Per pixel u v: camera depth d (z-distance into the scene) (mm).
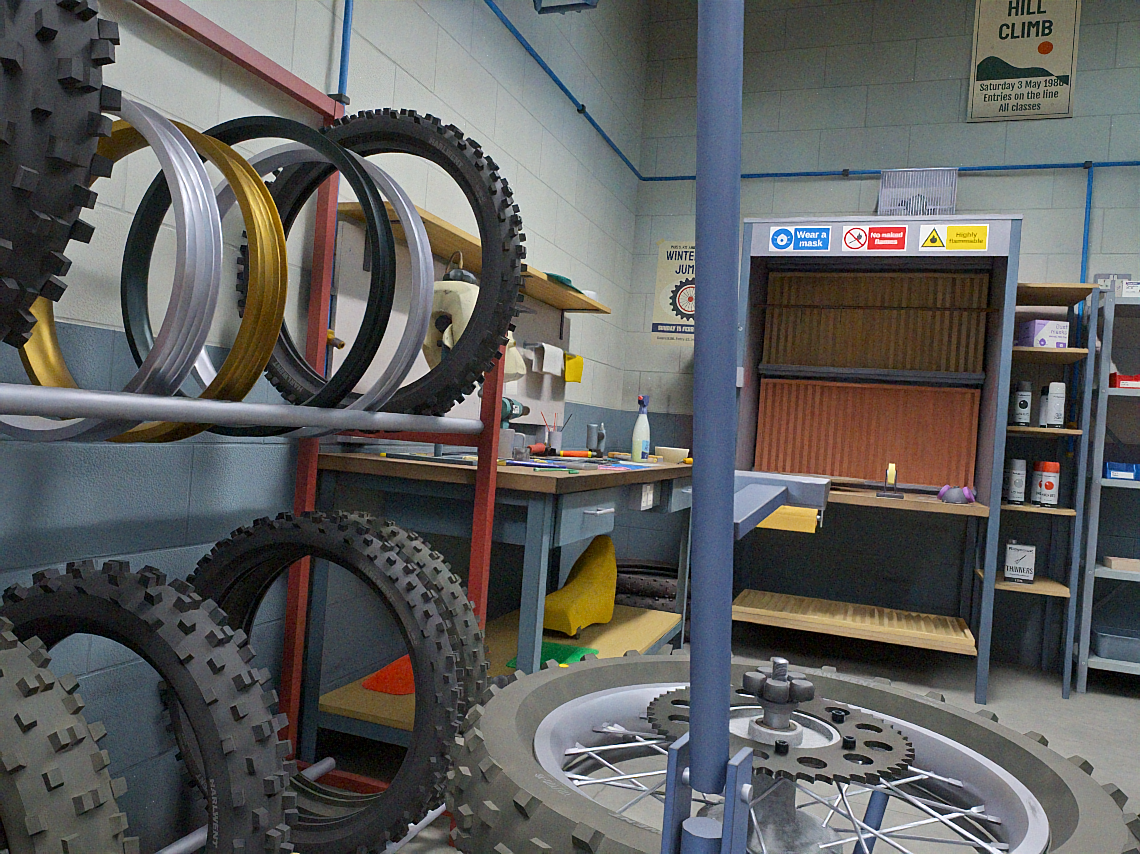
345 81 2191
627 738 958
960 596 4253
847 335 4306
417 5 2570
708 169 415
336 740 2441
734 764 452
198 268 1085
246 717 1150
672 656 1115
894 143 4418
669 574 4588
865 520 4418
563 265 3874
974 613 4175
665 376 4810
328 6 2176
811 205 4556
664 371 4813
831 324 4333
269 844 1135
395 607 1598
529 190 3454
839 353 4322
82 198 822
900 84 4416
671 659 1105
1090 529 3714
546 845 632
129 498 1701
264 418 1267
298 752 2277
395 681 2410
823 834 832
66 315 1542
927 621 3965
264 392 2053
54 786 885
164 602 1203
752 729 841
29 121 770
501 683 2366
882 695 1035
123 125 1253
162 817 1842
